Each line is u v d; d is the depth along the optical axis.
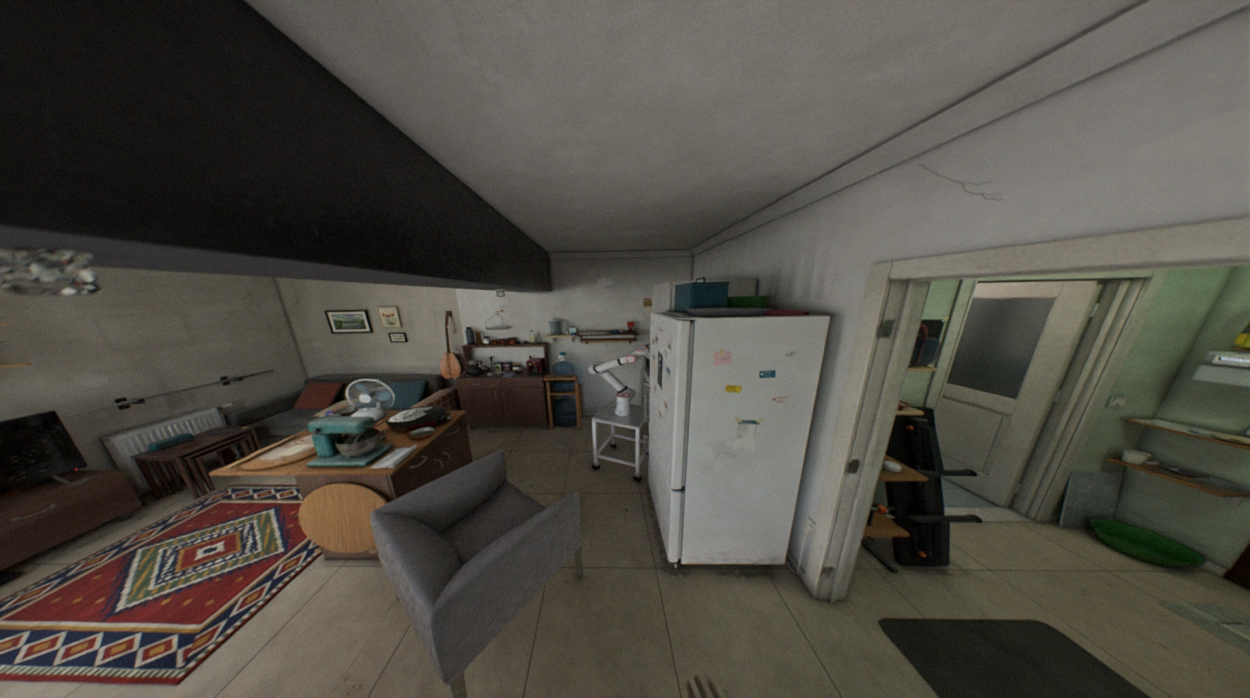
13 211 0.266
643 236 2.279
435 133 0.816
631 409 2.386
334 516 1.486
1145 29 0.499
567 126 0.796
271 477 2.426
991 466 1.960
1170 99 0.494
